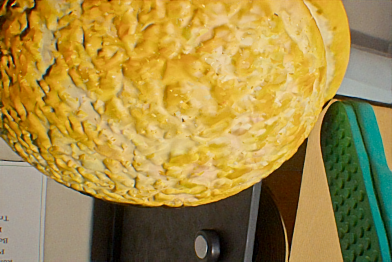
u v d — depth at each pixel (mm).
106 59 94
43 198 614
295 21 106
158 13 92
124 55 95
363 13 916
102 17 92
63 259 644
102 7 91
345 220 137
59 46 94
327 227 468
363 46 927
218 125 107
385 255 118
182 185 119
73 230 649
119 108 100
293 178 514
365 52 528
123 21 91
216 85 100
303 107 119
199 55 96
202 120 104
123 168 112
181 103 100
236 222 451
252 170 126
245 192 442
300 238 450
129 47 94
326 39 120
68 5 92
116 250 669
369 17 927
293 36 106
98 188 123
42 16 93
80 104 100
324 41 121
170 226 553
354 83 493
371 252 122
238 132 110
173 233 547
